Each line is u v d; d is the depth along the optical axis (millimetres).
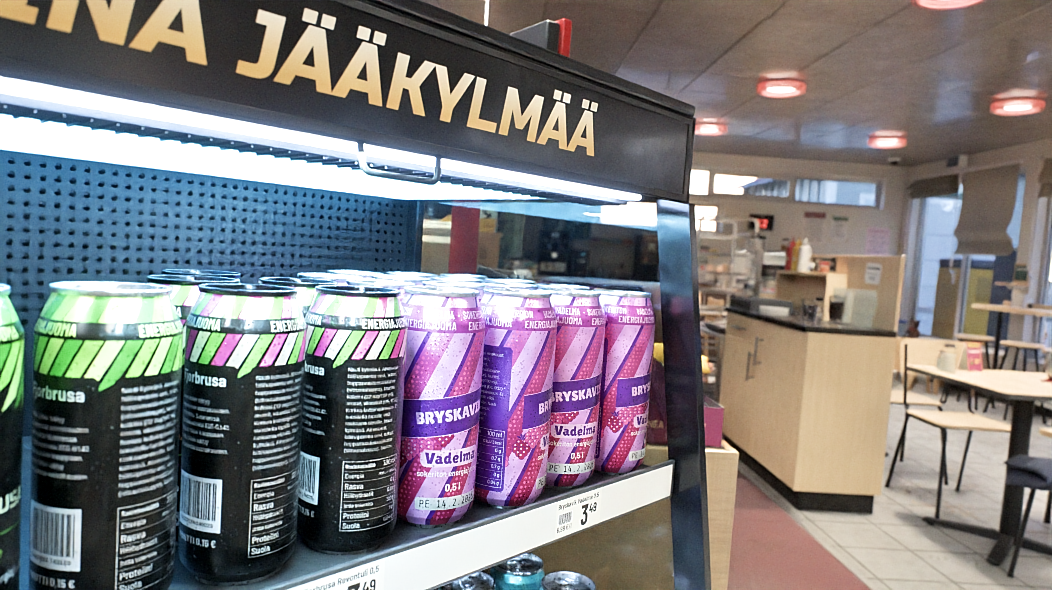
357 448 444
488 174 538
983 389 2921
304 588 396
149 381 352
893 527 3340
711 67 4979
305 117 387
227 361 389
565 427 600
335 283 515
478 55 473
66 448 338
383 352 447
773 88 5304
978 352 3411
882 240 8975
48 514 341
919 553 3045
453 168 513
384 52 420
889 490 3913
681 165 669
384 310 450
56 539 341
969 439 3893
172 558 380
